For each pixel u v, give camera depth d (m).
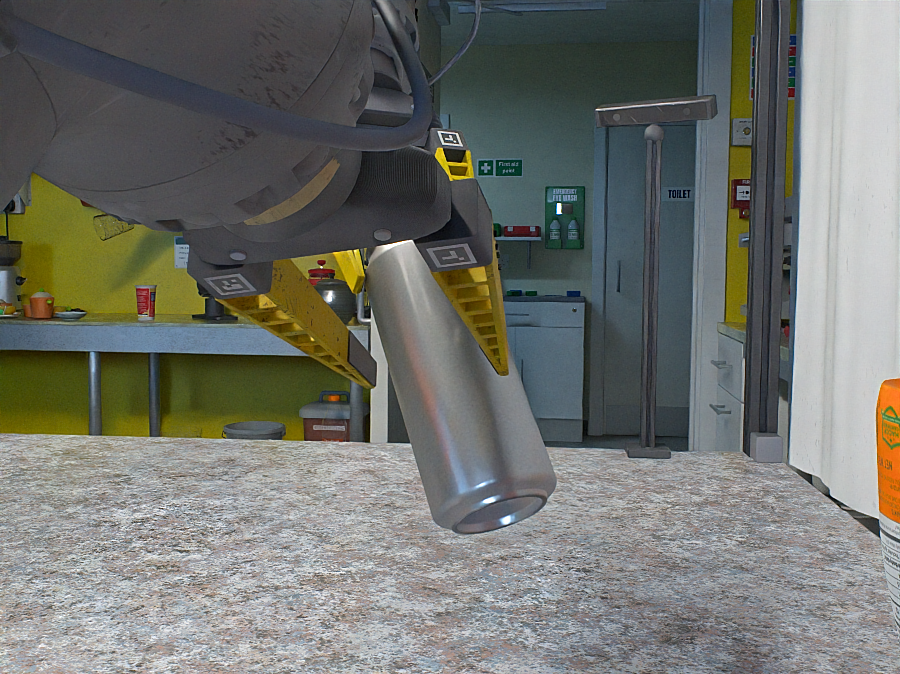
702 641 0.694
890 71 1.008
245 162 0.227
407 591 0.796
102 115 0.192
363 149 0.189
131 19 0.166
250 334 2.880
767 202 1.365
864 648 0.683
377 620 0.730
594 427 6.284
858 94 1.077
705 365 3.231
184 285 3.472
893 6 1.001
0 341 2.989
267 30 0.203
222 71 0.201
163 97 0.154
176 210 0.239
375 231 0.318
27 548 0.908
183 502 1.091
